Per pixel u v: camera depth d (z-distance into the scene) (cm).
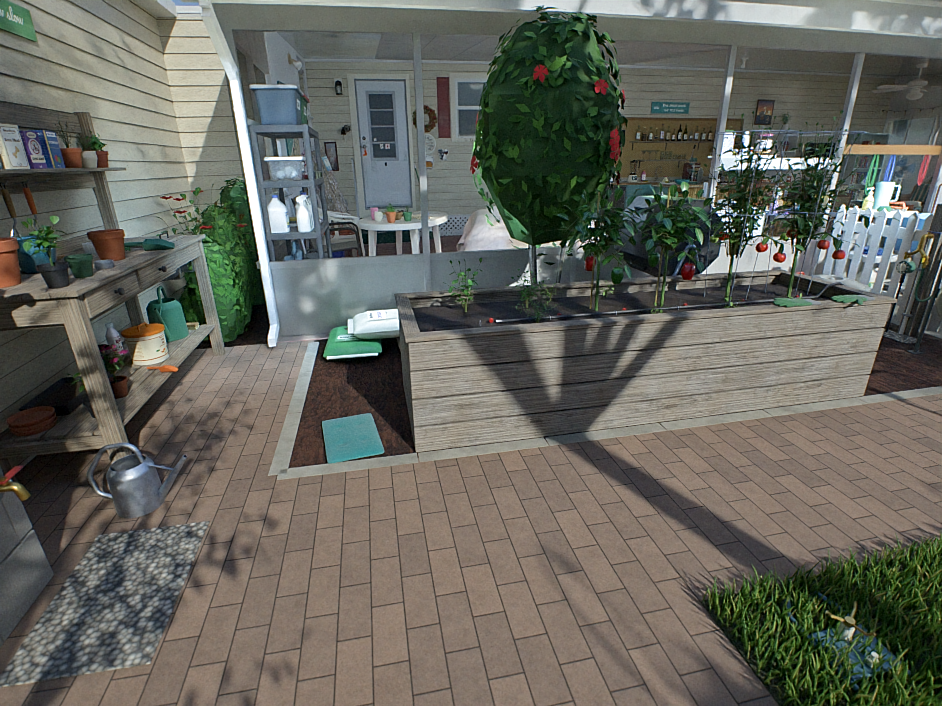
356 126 824.2
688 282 310.9
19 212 233.7
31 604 150.7
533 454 227.9
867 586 152.1
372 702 122.9
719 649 134.5
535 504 194.5
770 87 943.2
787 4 323.5
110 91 331.4
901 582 148.8
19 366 225.3
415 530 181.7
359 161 844.9
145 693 125.1
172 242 295.5
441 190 891.6
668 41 356.8
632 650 135.0
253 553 171.7
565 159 281.7
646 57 749.1
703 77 911.1
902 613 135.9
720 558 165.8
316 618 146.5
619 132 288.1
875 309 255.0
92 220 297.6
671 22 352.4
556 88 269.5
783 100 957.1
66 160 258.8
